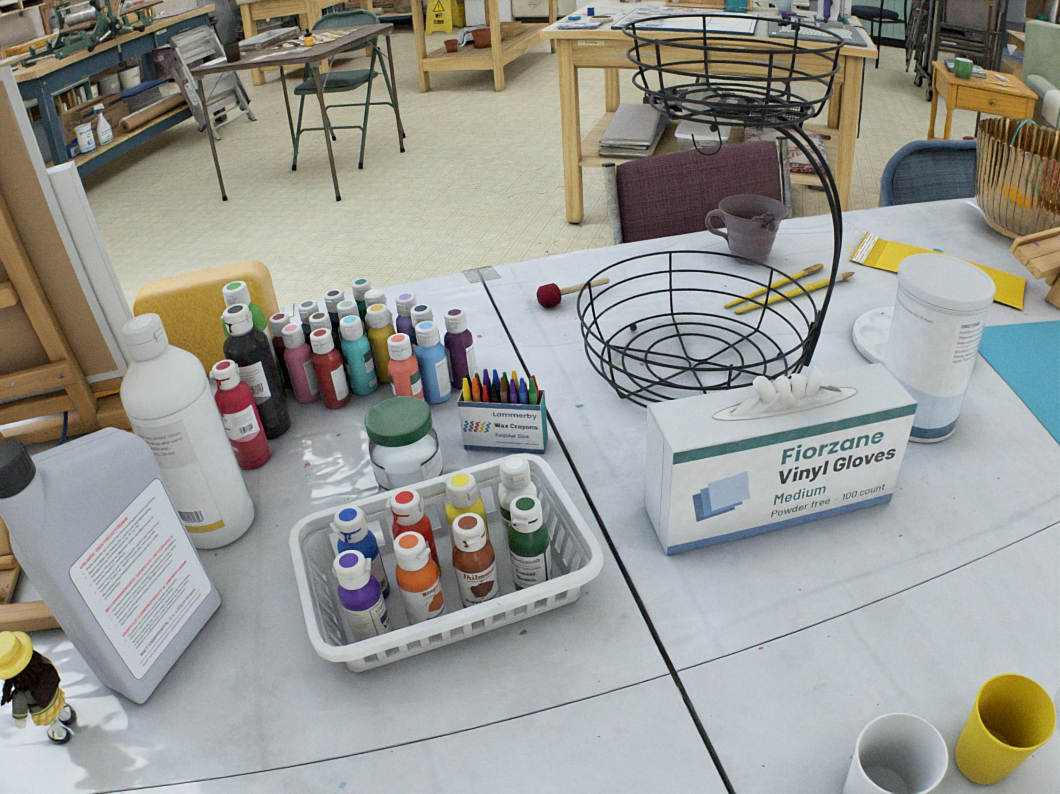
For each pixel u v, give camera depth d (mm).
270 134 4689
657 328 1014
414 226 3198
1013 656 574
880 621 626
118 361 839
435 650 637
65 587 495
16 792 505
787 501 704
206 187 3931
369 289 983
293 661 630
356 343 908
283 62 3130
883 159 3704
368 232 3184
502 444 840
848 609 641
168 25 4332
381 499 706
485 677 613
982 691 487
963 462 781
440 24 7329
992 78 3047
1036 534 684
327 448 867
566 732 567
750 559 699
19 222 681
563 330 1044
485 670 619
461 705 592
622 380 943
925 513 725
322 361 888
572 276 1170
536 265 1207
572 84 2754
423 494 721
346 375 968
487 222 3178
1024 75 3206
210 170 4189
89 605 520
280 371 938
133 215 3716
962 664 577
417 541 602
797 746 539
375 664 614
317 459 852
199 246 3243
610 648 630
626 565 704
